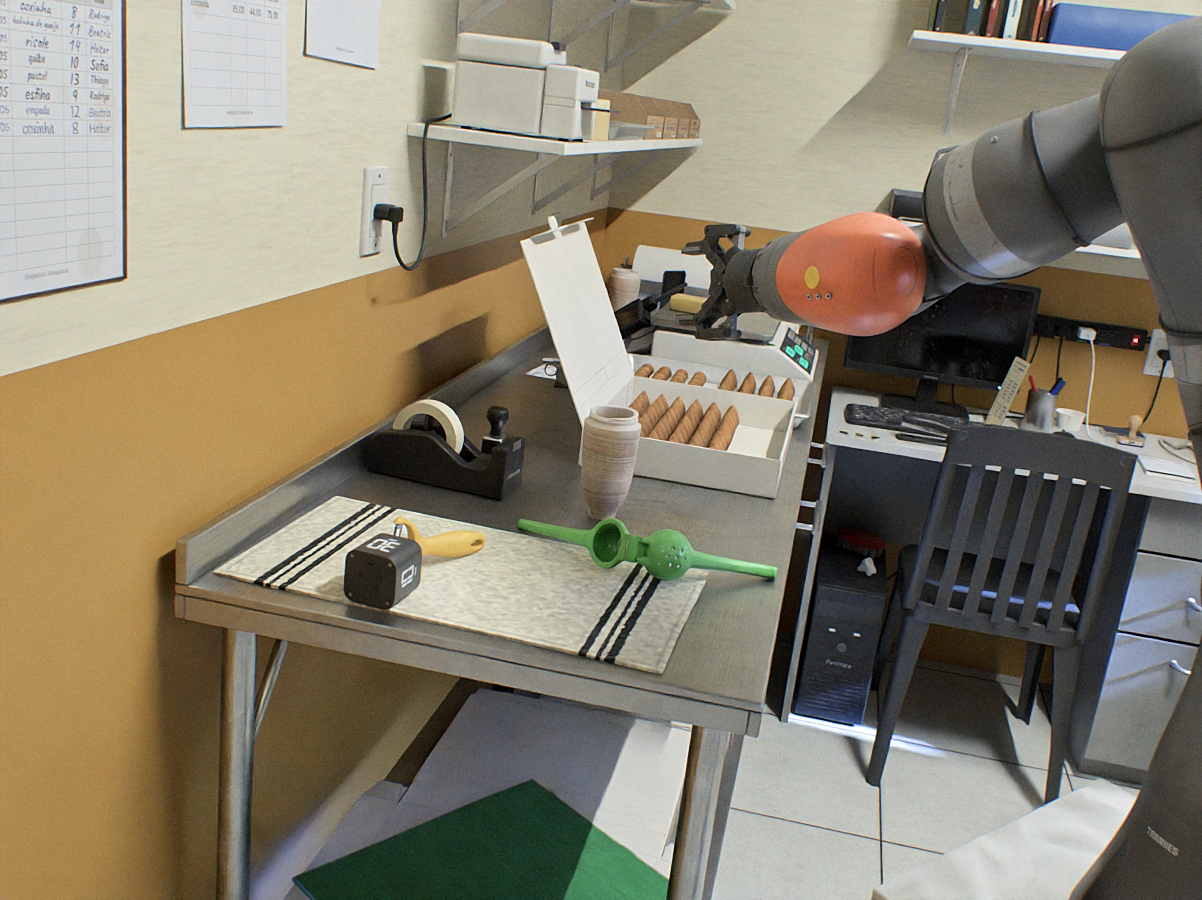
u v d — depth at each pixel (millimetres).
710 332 1420
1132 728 2716
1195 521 2569
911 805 2595
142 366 1147
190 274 1204
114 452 1125
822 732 2864
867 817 2529
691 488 1756
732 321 1403
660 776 1918
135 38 1052
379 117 1604
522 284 2467
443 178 1891
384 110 1617
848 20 2950
